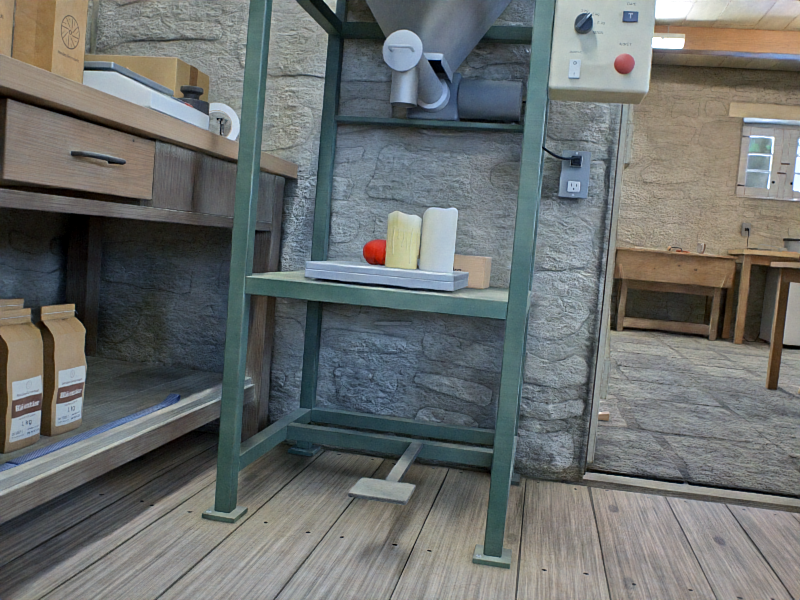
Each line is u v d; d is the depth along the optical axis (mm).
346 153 2261
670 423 3128
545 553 1639
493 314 1535
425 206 2226
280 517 1724
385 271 1627
